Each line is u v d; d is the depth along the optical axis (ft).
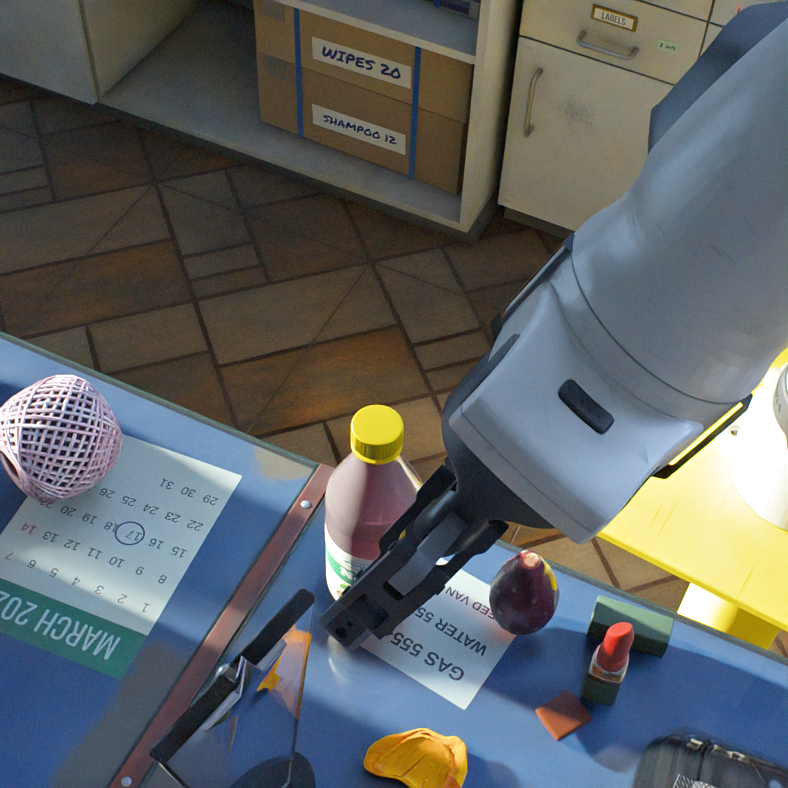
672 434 1.402
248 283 7.839
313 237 8.133
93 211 8.160
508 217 8.351
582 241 1.416
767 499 3.909
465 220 7.796
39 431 2.980
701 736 2.827
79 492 3.104
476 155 7.392
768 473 3.869
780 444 3.778
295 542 3.163
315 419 7.200
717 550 3.864
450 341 7.642
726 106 1.245
